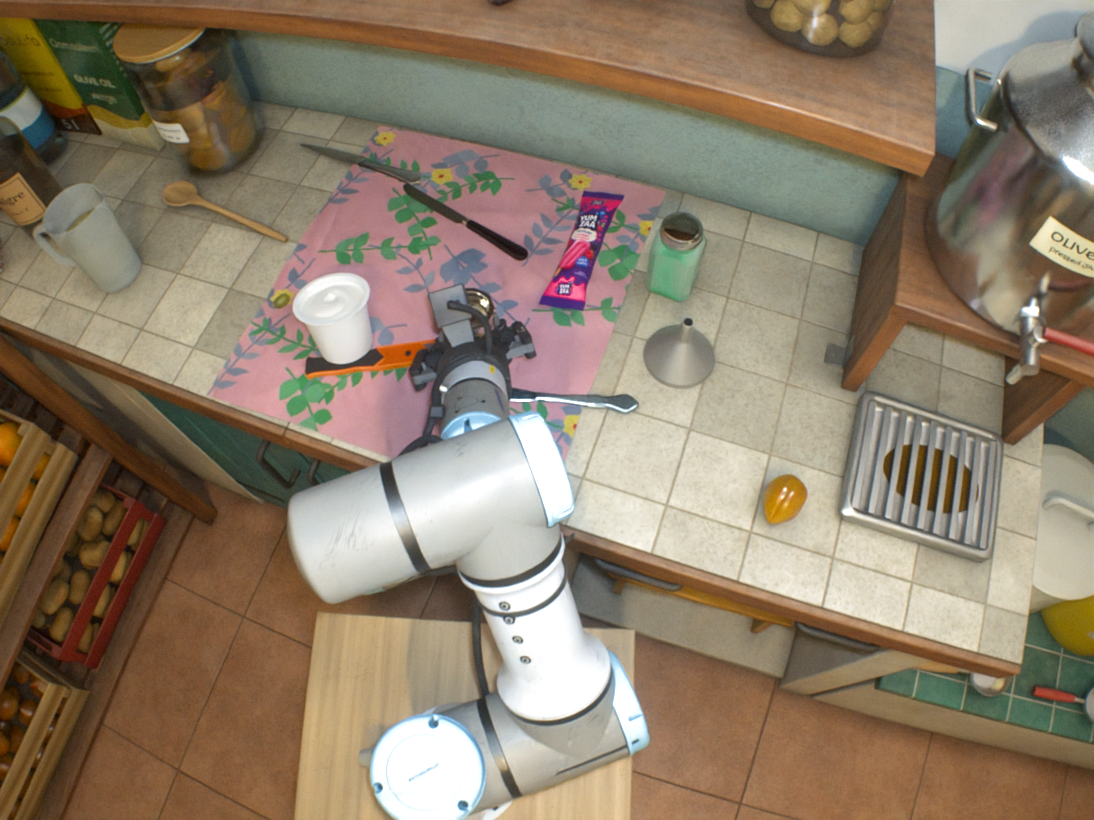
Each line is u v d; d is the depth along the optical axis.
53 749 1.343
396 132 1.084
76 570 1.520
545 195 1.018
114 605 1.491
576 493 0.829
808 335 0.912
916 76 0.534
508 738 0.535
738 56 0.540
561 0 0.575
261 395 0.891
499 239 0.969
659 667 1.574
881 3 0.502
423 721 0.533
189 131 0.978
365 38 0.590
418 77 0.987
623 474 0.837
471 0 0.579
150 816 1.422
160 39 0.843
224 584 1.668
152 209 1.039
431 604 1.645
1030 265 0.578
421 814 0.502
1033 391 0.781
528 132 1.019
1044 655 1.148
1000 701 1.119
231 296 0.959
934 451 0.821
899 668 1.045
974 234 0.618
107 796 1.436
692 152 0.947
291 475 1.216
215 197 1.042
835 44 0.550
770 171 0.925
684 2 0.573
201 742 1.504
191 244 1.003
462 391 0.645
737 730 1.507
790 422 0.861
